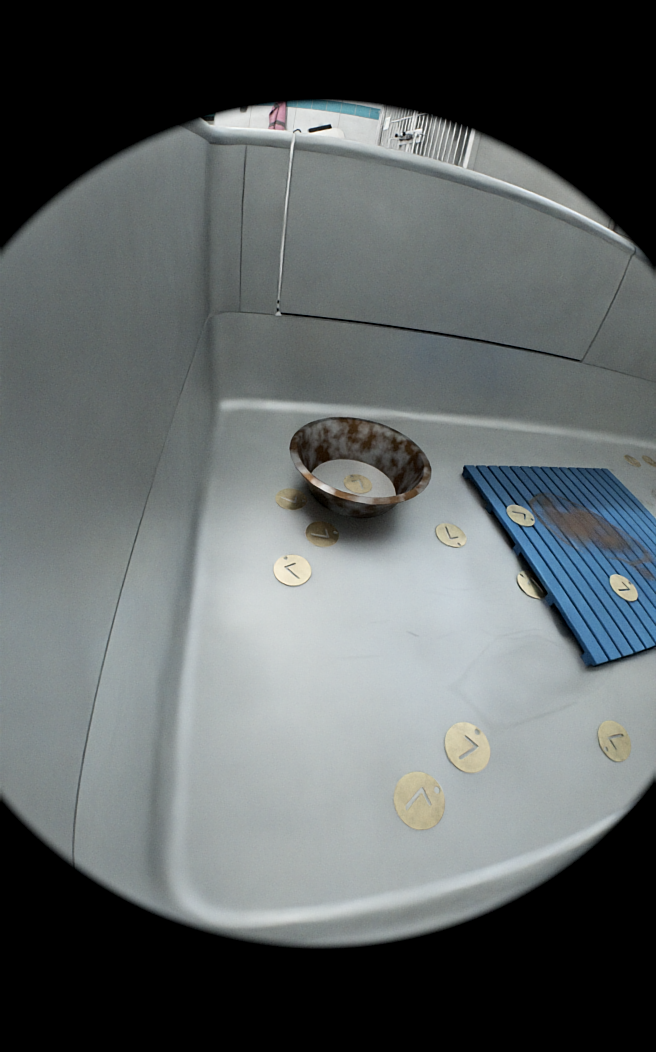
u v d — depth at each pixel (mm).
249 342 500
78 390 117
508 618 355
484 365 564
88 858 104
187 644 288
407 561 389
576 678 317
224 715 259
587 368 582
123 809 149
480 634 338
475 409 623
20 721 82
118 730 153
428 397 596
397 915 177
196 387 379
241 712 262
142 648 197
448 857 211
